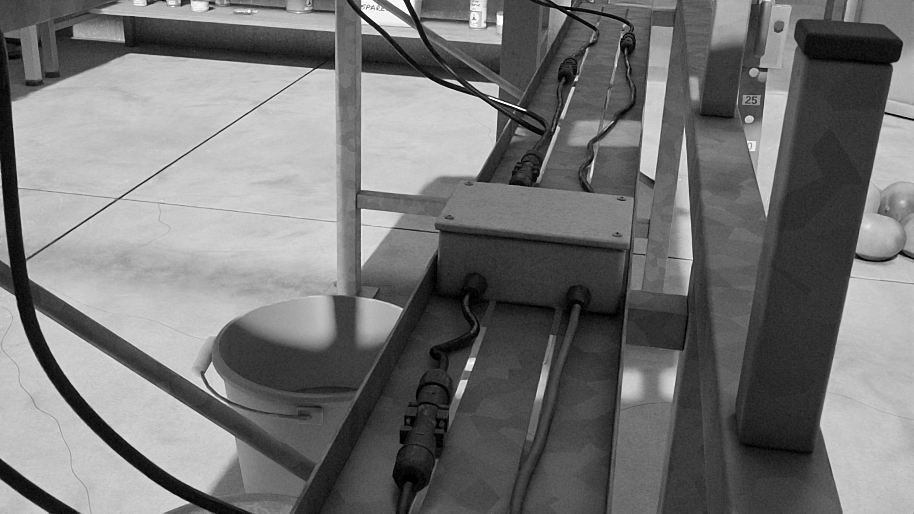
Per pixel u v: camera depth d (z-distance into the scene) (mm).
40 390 1692
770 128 3413
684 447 668
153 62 3945
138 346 1844
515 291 625
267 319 1414
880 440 1654
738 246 574
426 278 618
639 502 1475
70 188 2598
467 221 618
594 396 533
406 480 441
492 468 469
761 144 3230
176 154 2892
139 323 1927
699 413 656
